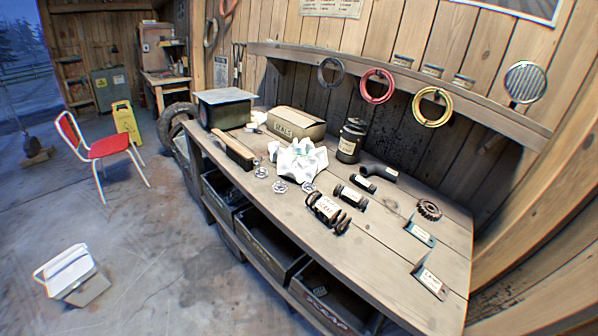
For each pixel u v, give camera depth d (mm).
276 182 633
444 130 687
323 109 1084
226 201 1202
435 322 315
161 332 718
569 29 257
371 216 587
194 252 1188
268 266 829
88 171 1539
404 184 772
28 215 888
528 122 335
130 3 2363
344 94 957
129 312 737
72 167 1515
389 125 854
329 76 976
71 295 570
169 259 1091
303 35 977
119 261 954
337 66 693
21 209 892
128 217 1258
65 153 1674
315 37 933
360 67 633
